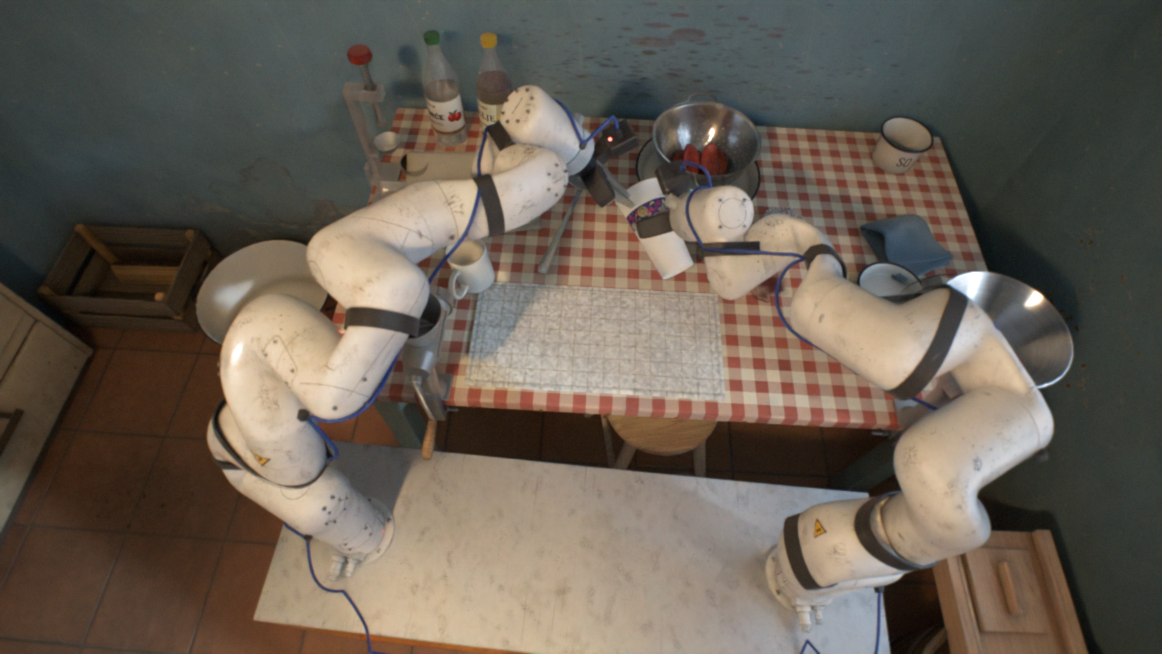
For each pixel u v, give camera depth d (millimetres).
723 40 1382
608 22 1360
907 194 1425
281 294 691
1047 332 910
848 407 1144
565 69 1473
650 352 1193
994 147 1599
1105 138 1364
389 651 1606
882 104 1505
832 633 1030
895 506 695
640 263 1308
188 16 1396
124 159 1819
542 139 807
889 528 702
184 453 1871
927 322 608
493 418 1949
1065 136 1486
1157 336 1212
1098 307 1364
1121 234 1311
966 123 1538
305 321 661
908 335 602
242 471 843
